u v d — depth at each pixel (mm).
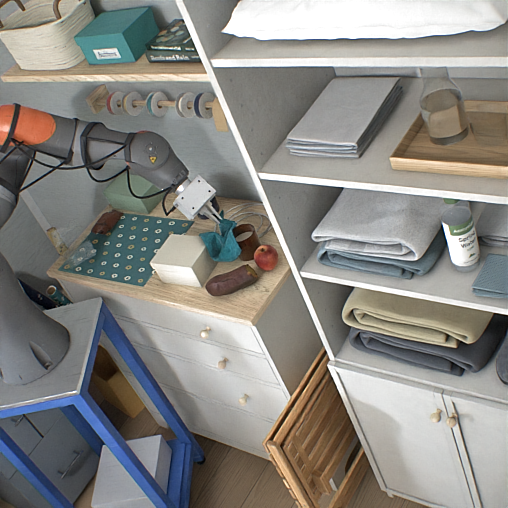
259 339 2173
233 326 2201
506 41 1225
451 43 1279
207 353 2422
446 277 1734
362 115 1687
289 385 2313
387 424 2199
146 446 2773
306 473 2326
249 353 2268
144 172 2239
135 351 2586
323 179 1629
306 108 1850
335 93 1795
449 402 1931
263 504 2725
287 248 1871
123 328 2643
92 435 2862
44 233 3481
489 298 1645
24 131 2136
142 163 2194
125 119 2601
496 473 2070
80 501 3015
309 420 2295
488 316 1871
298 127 1735
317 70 1865
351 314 2038
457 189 1456
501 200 1405
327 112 1748
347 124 1681
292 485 2236
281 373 2270
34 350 2224
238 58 1514
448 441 2070
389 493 2558
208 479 2887
